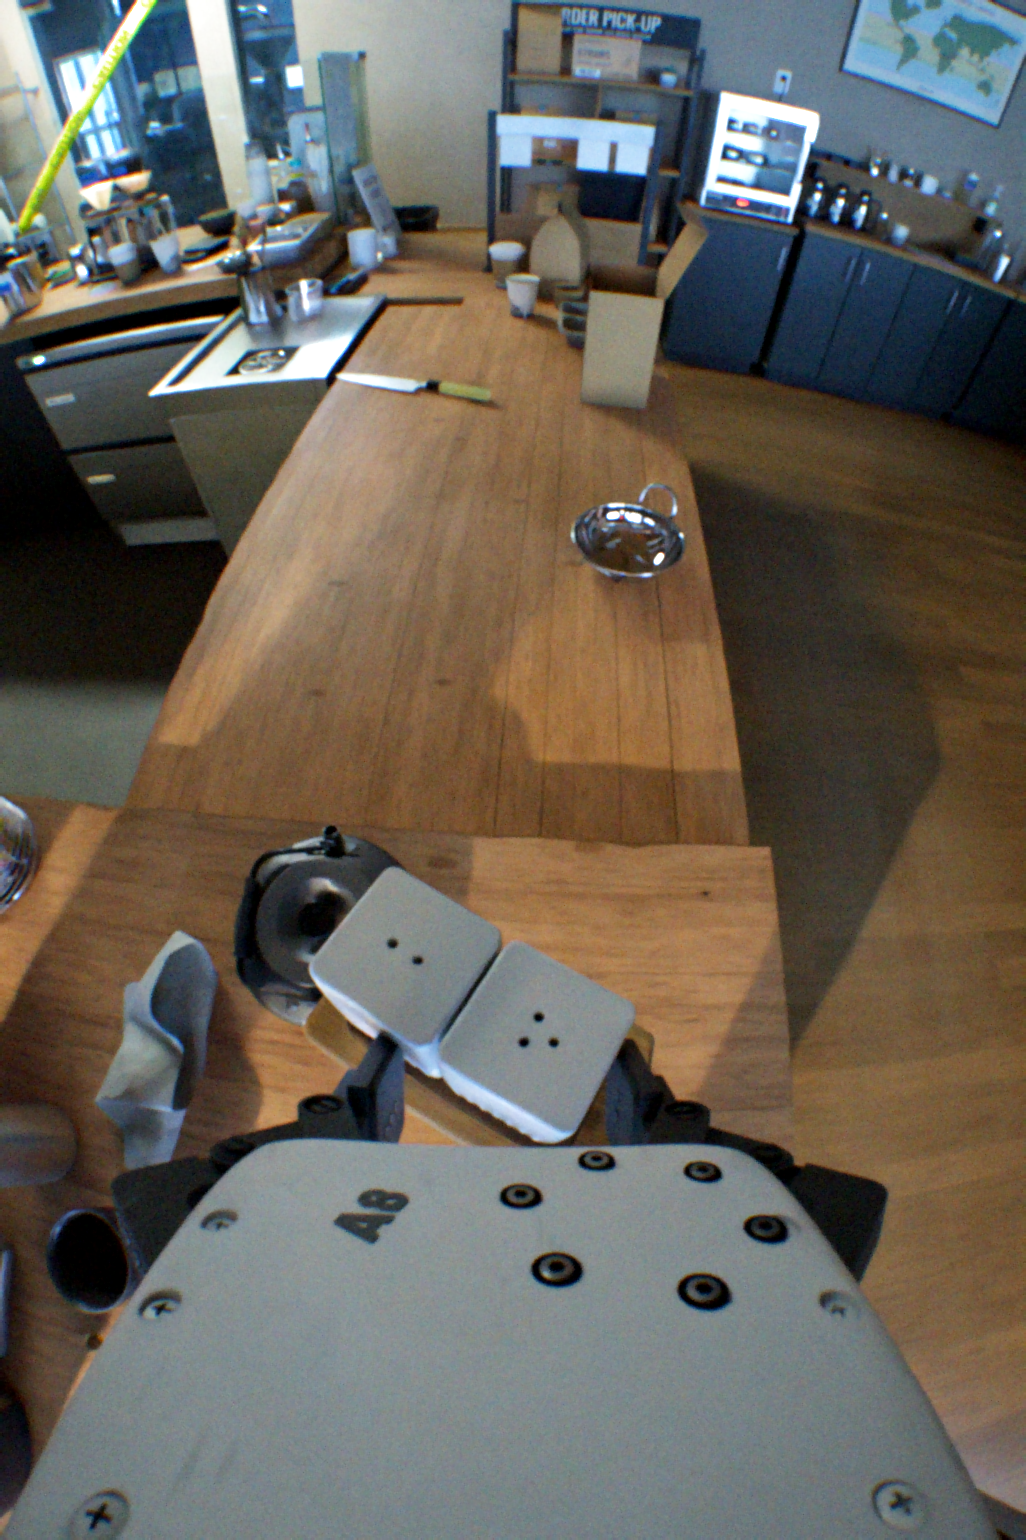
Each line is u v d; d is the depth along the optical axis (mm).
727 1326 50
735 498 2287
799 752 1692
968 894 1501
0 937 426
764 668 1838
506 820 584
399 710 637
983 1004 1345
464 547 771
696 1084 429
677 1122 119
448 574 743
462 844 516
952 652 1967
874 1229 86
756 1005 463
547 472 870
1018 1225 1054
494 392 997
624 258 1351
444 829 574
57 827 486
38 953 425
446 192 2391
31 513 1837
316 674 654
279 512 795
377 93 1892
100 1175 346
